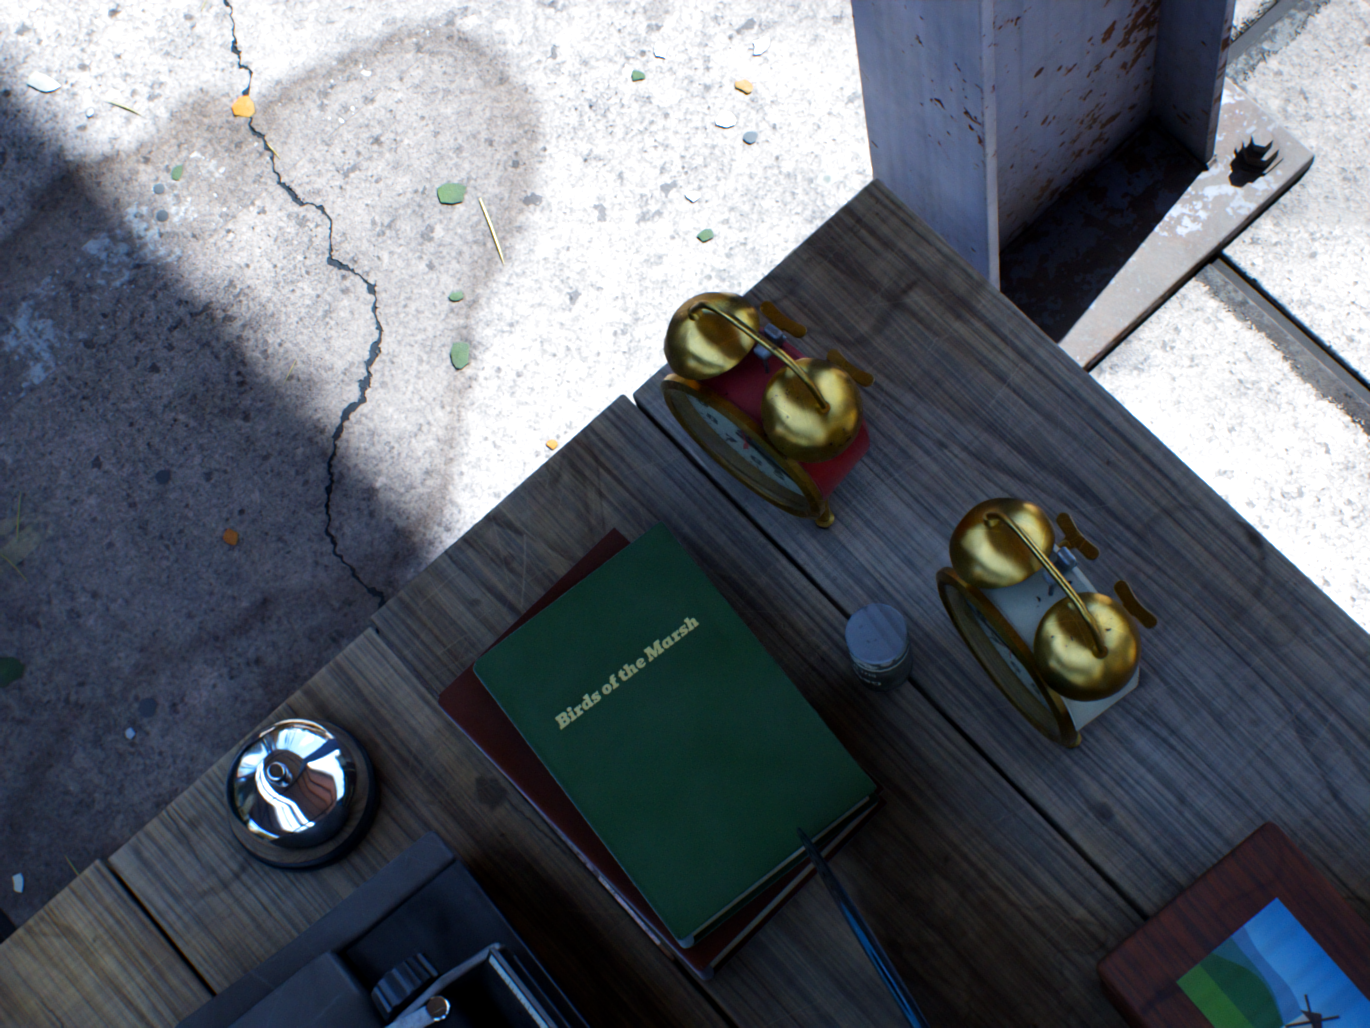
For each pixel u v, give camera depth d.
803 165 2.368
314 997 1.307
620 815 1.343
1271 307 2.273
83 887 1.434
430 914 1.339
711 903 1.323
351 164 2.426
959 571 1.292
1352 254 2.274
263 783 1.388
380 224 2.401
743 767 1.344
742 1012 1.367
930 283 1.489
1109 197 2.298
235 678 2.274
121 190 2.447
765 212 2.357
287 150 2.438
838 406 1.319
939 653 1.417
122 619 2.305
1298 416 2.232
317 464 2.331
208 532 2.322
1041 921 1.363
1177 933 1.278
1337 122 2.317
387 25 2.468
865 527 1.446
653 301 2.342
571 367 2.330
